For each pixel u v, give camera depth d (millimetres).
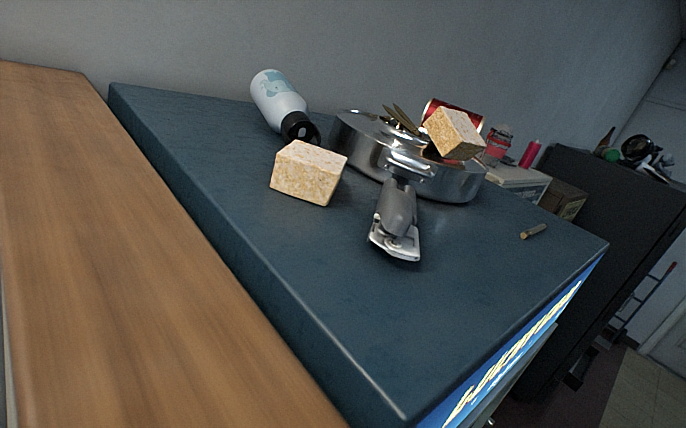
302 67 856
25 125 358
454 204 579
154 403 161
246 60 757
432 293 318
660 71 3667
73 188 288
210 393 173
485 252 441
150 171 355
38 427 139
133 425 150
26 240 223
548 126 2236
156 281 227
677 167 3615
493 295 349
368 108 1077
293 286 266
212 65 716
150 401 161
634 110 3828
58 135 361
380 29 953
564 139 2618
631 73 2945
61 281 204
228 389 178
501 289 366
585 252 574
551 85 1933
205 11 659
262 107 609
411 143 574
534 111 1957
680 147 3593
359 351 228
